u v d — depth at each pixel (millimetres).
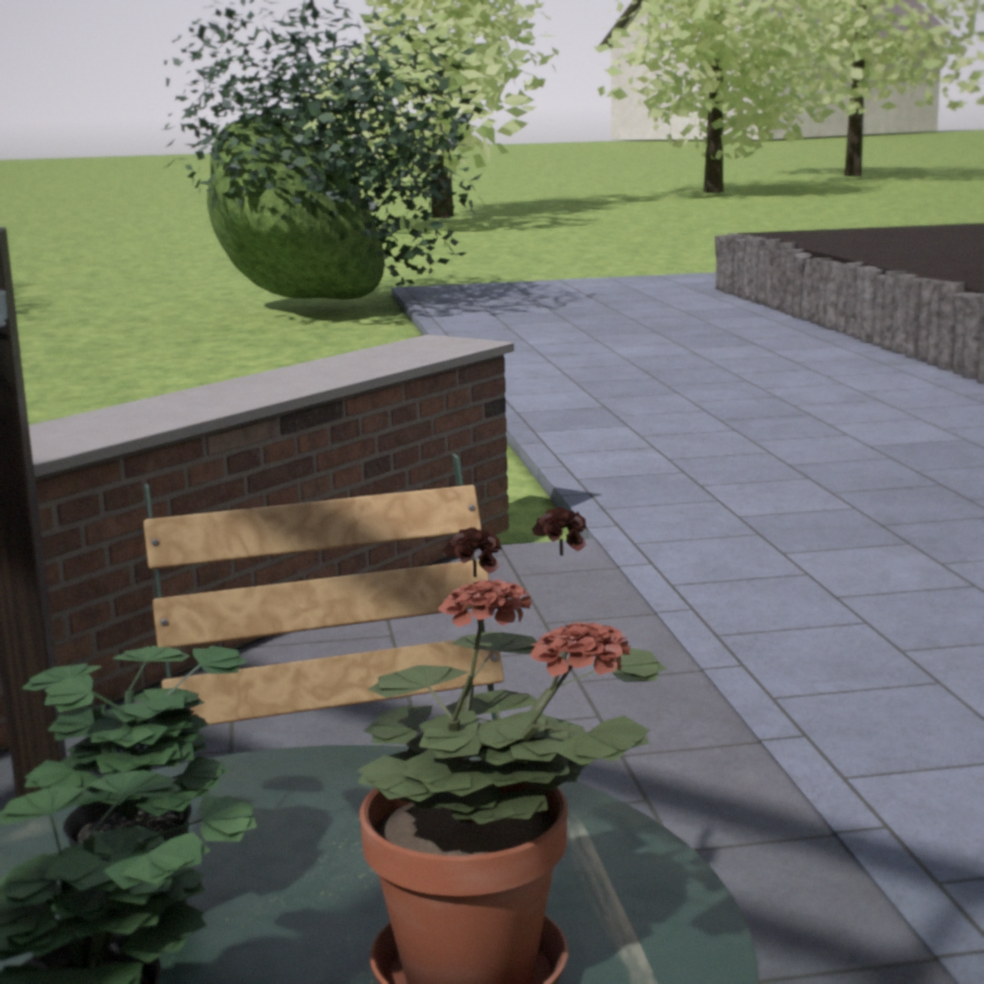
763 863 2494
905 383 6626
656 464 5259
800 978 2165
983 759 2852
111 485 3156
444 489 1773
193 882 841
